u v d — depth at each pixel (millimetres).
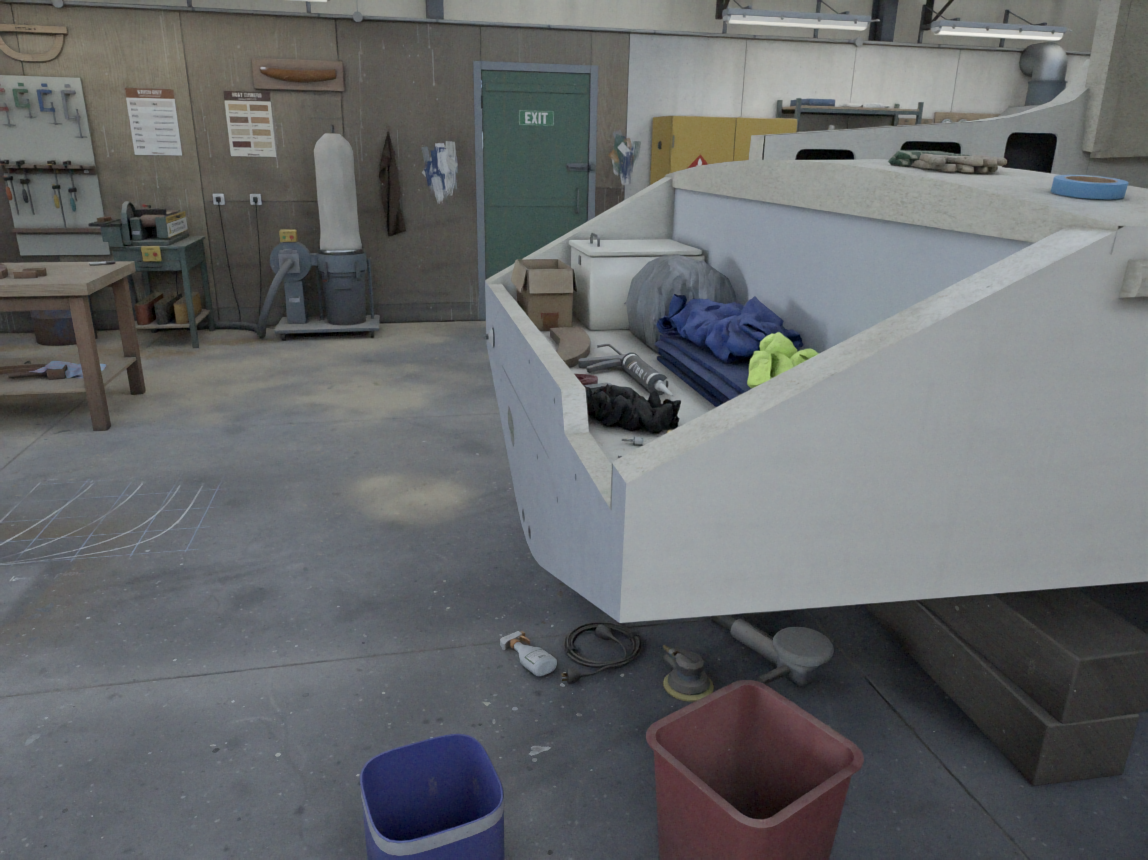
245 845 1829
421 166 6814
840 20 6689
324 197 6286
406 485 3775
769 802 1760
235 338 6531
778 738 1715
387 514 3476
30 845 1819
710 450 1192
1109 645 1970
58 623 2653
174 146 6373
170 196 6484
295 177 6634
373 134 6655
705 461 1197
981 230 1420
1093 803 1991
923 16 7370
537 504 2034
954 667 2333
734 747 1779
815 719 1645
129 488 3689
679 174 2895
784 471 1224
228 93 6335
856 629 2699
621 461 1255
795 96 7297
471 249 7122
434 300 7196
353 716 2247
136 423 4535
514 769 2066
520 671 2452
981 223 1419
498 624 2691
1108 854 1846
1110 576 1410
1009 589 1383
